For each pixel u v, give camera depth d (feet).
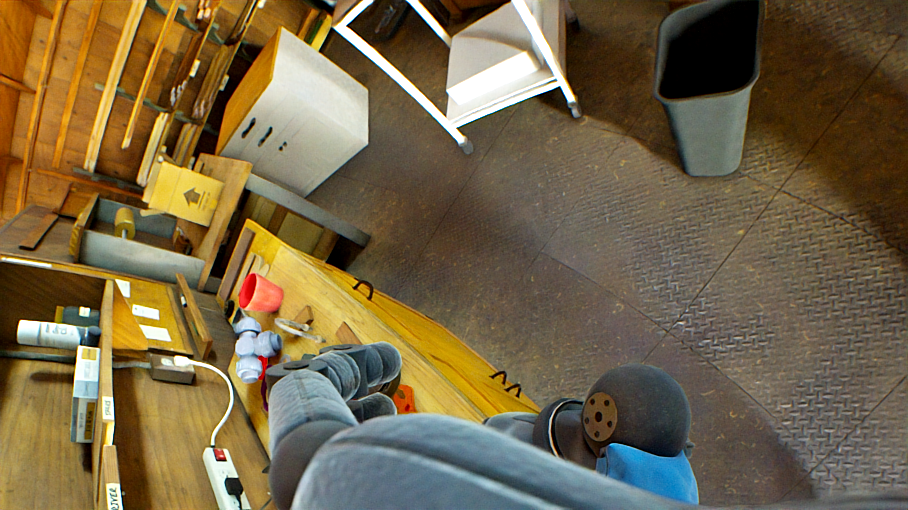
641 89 2.410
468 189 4.536
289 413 0.211
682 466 0.553
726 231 2.239
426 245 5.262
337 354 0.345
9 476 1.771
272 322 3.244
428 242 5.228
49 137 6.917
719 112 1.495
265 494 2.856
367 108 6.011
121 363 2.973
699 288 2.576
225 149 6.124
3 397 2.090
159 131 7.904
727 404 2.542
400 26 5.009
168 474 2.480
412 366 2.020
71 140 7.322
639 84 2.404
